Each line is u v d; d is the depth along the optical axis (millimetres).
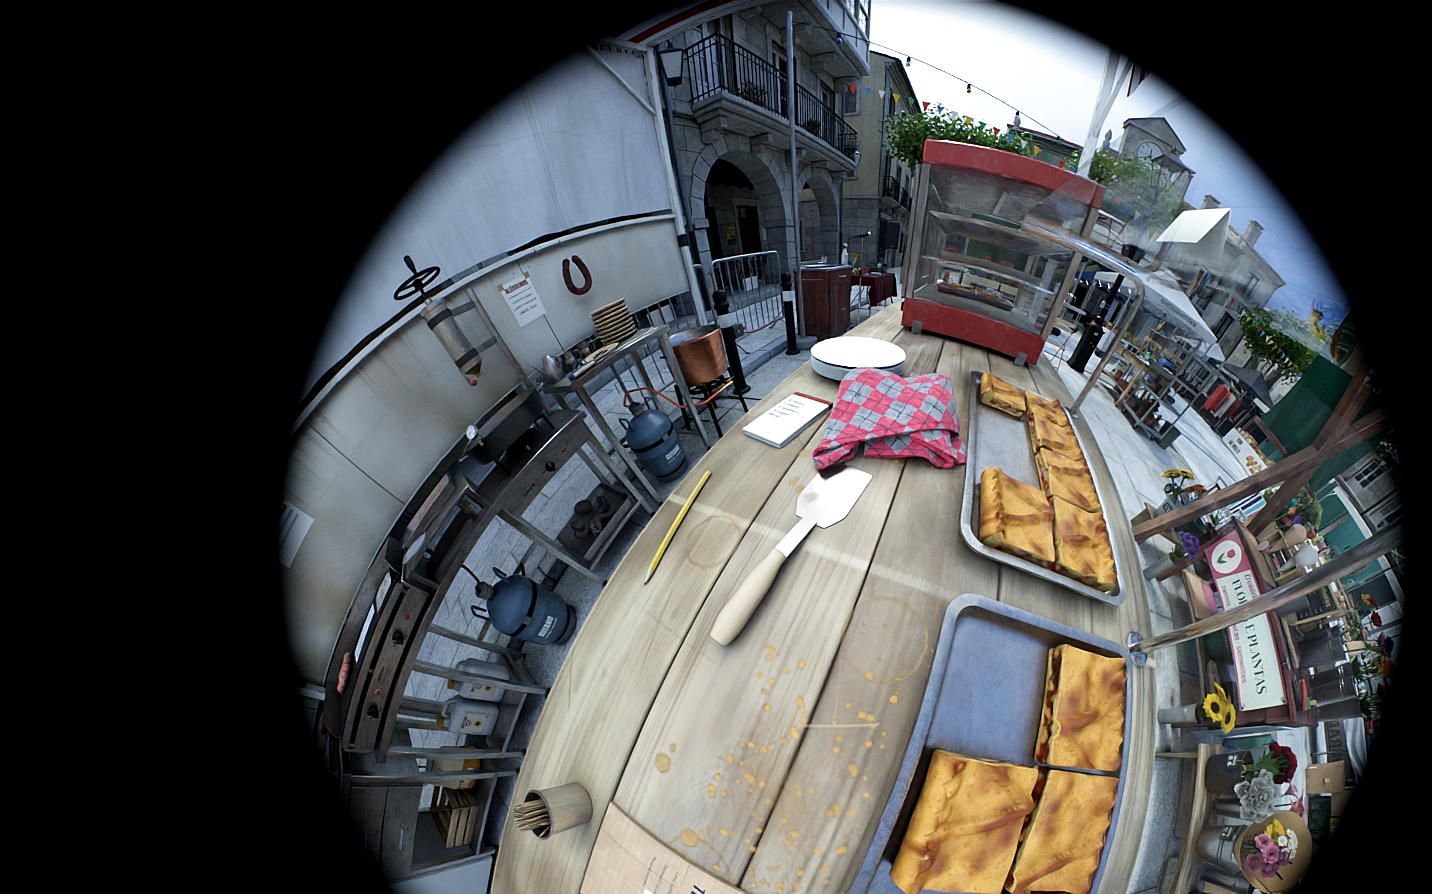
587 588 1108
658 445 1236
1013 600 229
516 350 496
